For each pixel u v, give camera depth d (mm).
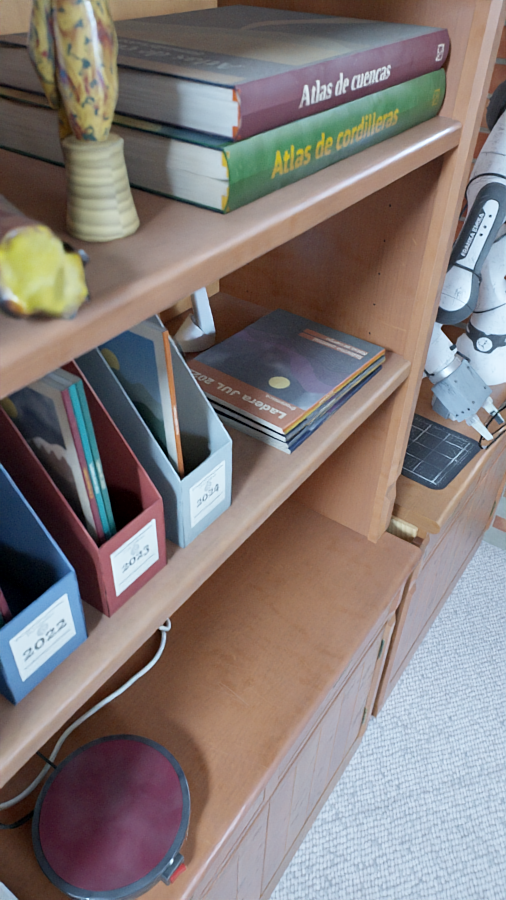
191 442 750
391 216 934
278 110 553
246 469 820
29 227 374
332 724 1328
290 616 1149
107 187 484
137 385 627
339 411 919
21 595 661
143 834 836
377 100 686
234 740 977
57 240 386
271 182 583
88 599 651
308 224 600
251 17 796
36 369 399
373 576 1223
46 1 416
